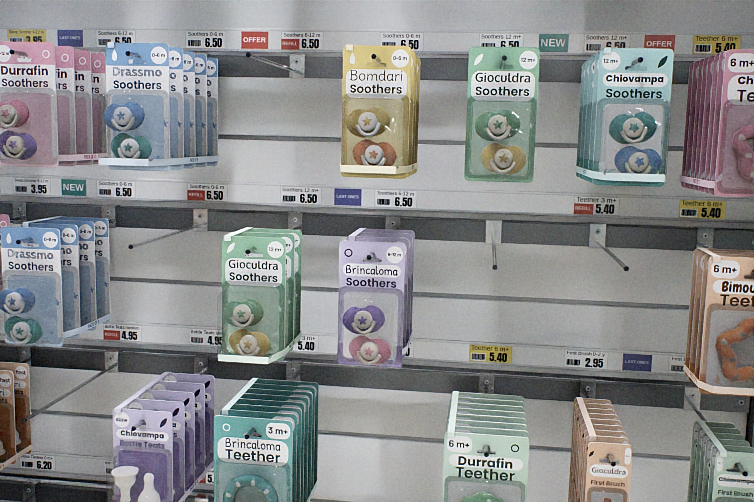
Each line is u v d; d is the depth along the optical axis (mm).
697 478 1043
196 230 1231
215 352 1293
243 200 1250
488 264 1218
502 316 1225
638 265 1189
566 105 1173
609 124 921
